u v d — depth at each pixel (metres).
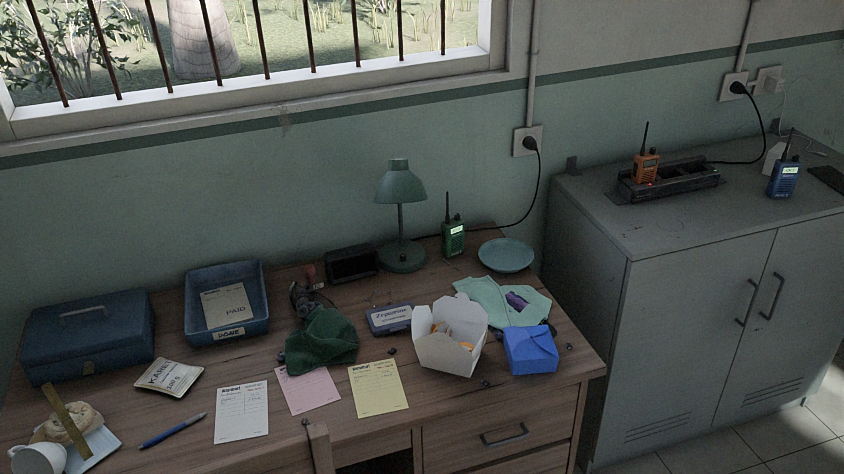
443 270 1.717
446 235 1.714
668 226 1.643
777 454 2.112
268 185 1.630
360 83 1.593
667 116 1.911
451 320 1.466
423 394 1.367
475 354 1.361
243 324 1.493
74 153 1.442
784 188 1.716
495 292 1.595
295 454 1.151
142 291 1.539
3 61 4.311
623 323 1.676
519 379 1.394
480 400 1.350
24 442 1.294
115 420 1.333
